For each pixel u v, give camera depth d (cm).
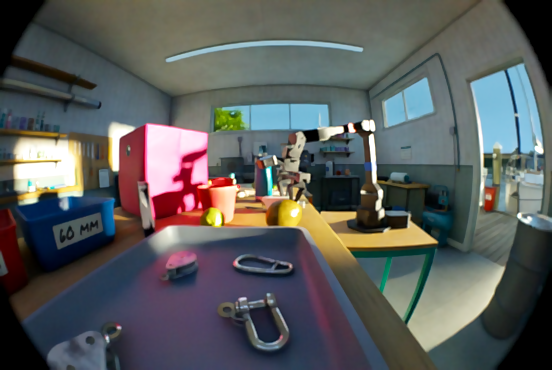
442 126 165.3
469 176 124.7
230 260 25.6
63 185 97.4
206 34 183.9
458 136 138.0
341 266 23.3
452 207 153.6
